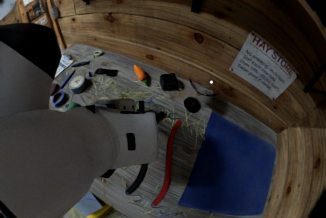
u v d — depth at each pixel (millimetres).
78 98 472
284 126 388
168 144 401
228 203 285
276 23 160
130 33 523
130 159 131
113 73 550
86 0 392
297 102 270
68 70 566
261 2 144
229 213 262
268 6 136
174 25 400
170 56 514
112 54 652
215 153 393
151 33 478
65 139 59
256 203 261
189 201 300
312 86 154
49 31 69
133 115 130
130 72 576
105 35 598
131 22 465
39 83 75
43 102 88
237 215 251
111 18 479
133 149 129
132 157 131
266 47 254
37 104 78
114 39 575
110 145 109
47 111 63
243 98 467
